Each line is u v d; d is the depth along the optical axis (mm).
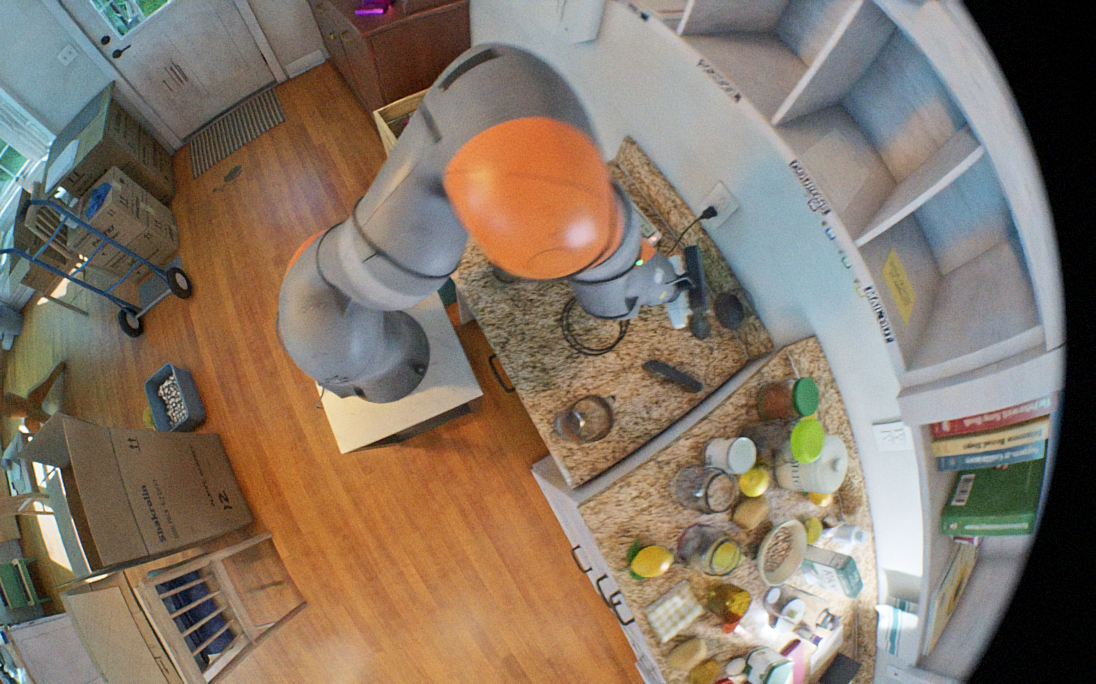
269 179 1967
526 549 1469
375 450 1606
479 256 942
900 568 338
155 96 1667
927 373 175
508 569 1455
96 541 673
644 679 1126
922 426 191
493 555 1474
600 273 449
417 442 1601
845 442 543
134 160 1595
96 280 1969
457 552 1488
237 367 1734
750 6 267
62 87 1094
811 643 488
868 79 211
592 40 763
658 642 572
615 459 814
